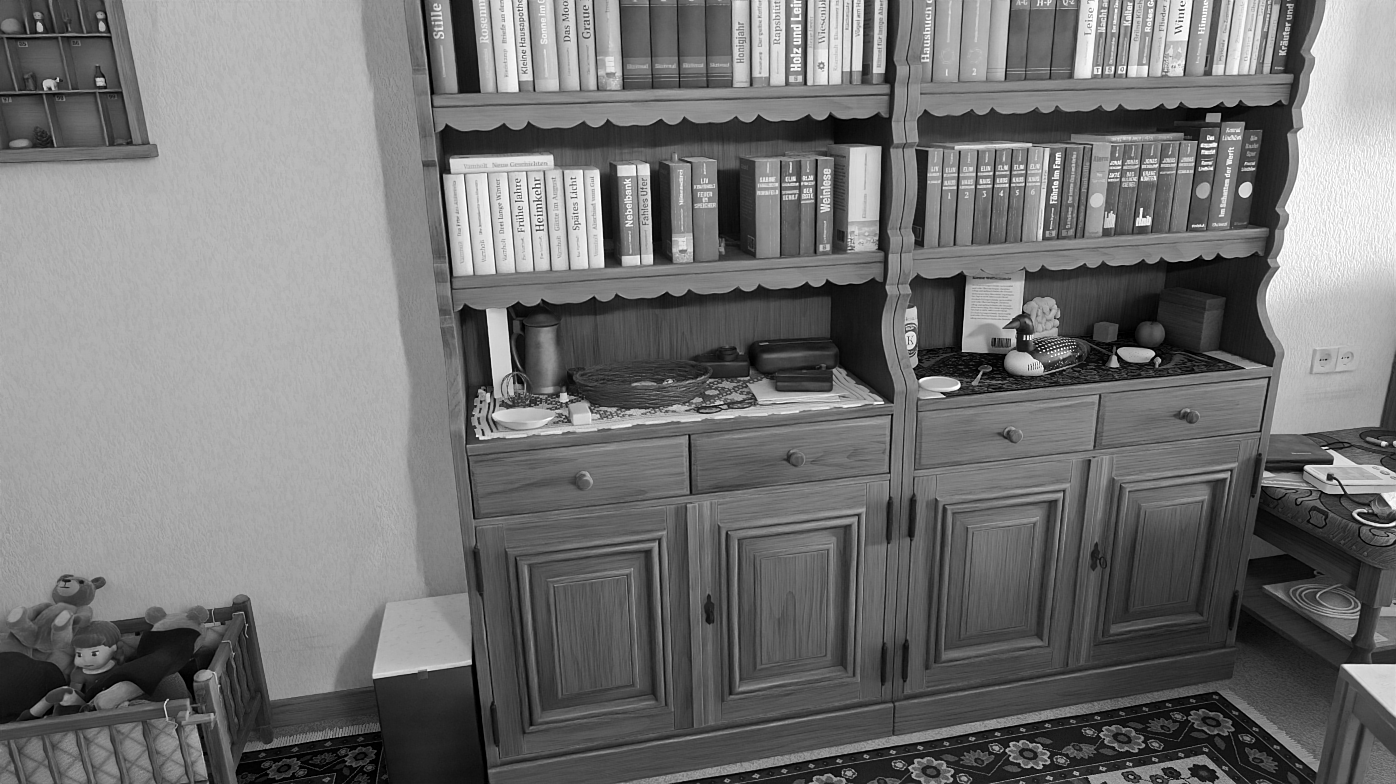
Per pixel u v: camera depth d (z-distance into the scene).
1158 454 2.044
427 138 1.593
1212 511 2.127
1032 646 2.110
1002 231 1.896
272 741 2.129
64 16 1.692
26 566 1.968
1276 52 1.912
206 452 1.979
